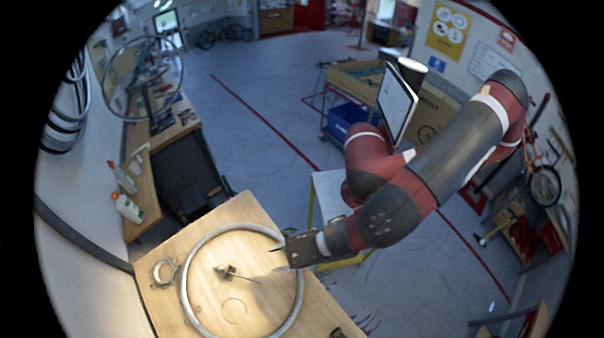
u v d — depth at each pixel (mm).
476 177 2108
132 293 517
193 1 3933
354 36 5877
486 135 207
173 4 3516
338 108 2109
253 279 604
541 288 903
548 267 950
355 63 1739
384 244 294
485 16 751
